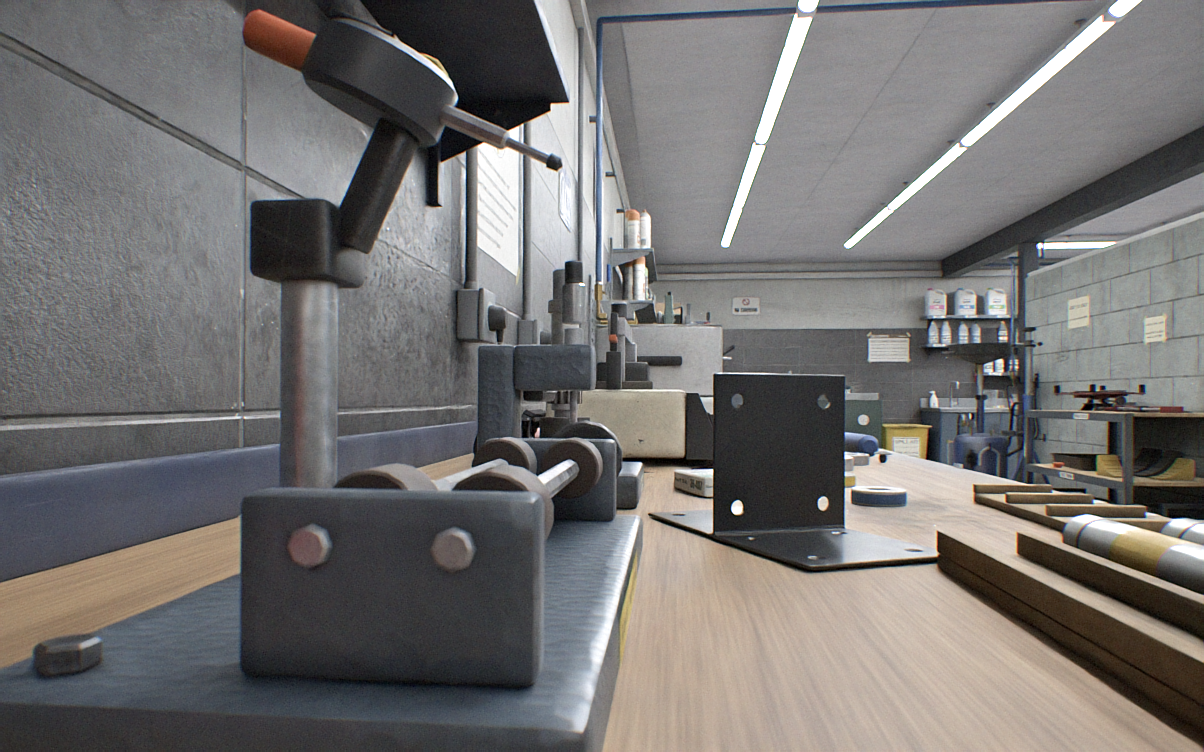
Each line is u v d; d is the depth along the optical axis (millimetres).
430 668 184
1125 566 340
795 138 4640
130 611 329
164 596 354
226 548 467
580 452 386
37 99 429
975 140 4346
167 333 540
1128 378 5142
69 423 453
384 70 295
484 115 1120
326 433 319
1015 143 4716
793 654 277
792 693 240
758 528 508
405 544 184
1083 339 5706
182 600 261
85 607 335
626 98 4030
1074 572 357
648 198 6046
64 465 449
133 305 506
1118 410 4713
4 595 355
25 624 310
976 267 7941
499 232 1569
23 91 420
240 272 631
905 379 8703
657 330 1501
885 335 8724
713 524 498
